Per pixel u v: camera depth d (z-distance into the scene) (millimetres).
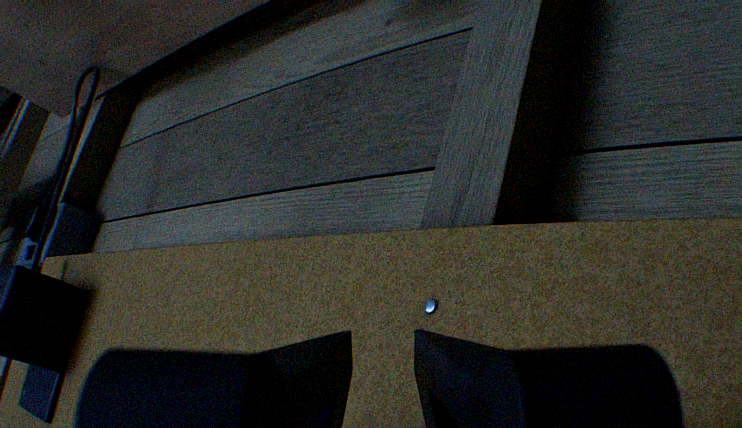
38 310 485
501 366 72
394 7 499
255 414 67
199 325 387
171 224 609
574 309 235
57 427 485
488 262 266
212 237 546
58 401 500
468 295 266
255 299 357
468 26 432
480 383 82
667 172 304
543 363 69
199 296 398
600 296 230
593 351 72
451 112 338
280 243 360
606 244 235
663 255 220
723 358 196
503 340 249
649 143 316
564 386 67
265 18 651
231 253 390
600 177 326
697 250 213
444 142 334
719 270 206
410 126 431
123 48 651
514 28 332
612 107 336
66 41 651
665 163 306
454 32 441
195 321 391
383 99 461
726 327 199
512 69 322
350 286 312
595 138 336
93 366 63
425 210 325
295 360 98
